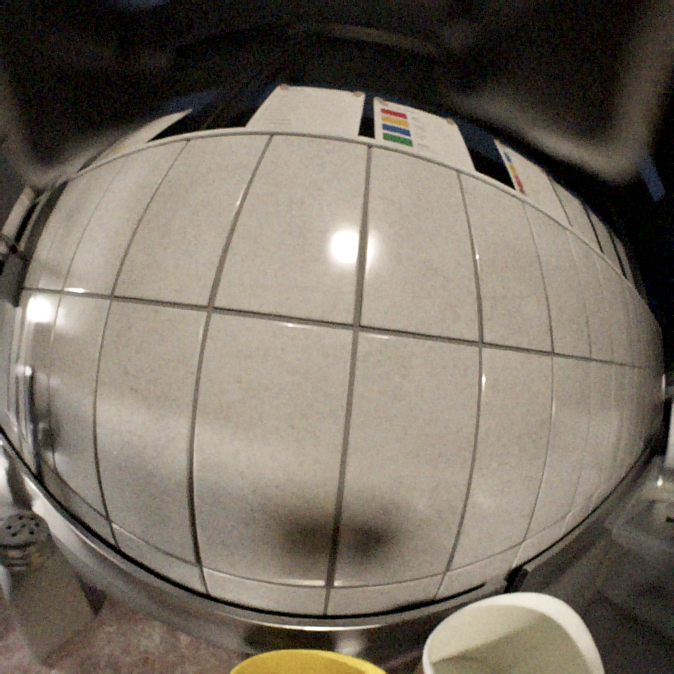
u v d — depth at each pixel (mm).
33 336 110
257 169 184
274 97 356
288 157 189
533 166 440
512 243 205
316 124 340
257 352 151
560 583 69
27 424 82
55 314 125
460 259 188
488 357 173
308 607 110
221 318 152
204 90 1029
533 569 101
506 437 161
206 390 141
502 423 163
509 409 167
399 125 372
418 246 184
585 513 153
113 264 147
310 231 174
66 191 149
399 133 364
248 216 170
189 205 167
